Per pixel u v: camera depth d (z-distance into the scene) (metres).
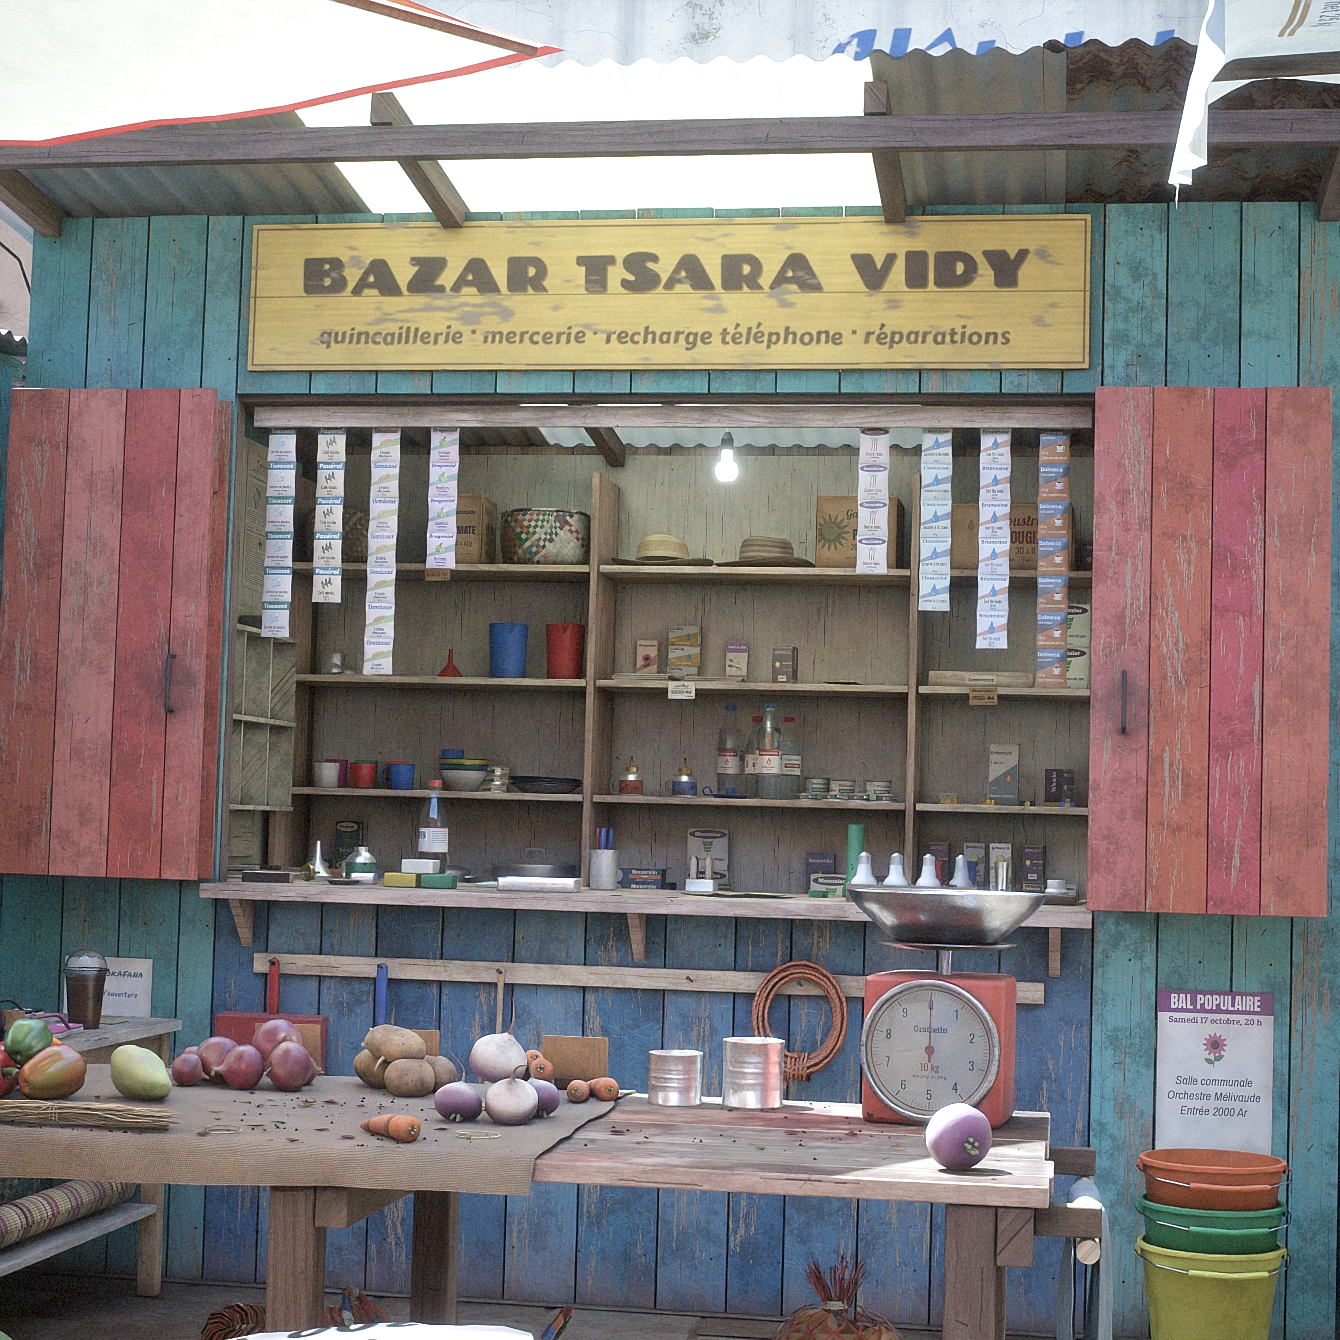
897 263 5.299
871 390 5.306
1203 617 4.975
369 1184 2.432
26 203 5.452
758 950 5.266
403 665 7.585
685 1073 2.947
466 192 5.486
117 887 5.513
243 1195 5.416
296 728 7.457
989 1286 2.363
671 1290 5.247
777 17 7.581
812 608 7.387
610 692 7.414
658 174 5.324
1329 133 4.569
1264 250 5.187
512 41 3.151
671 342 5.369
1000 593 5.336
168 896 5.492
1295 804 4.919
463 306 5.453
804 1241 5.208
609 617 7.376
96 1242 5.465
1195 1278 4.657
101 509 5.381
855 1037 5.220
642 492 7.497
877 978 2.834
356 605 7.622
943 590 5.358
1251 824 4.932
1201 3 7.368
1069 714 7.239
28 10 3.267
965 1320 2.364
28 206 5.463
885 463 5.398
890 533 7.082
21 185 5.423
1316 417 4.963
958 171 5.208
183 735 5.315
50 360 5.623
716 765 7.403
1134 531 5.009
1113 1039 5.129
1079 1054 5.140
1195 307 5.204
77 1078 2.791
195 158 4.938
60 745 5.360
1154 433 5.016
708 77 4.761
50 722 5.369
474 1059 2.724
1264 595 4.961
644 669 7.404
